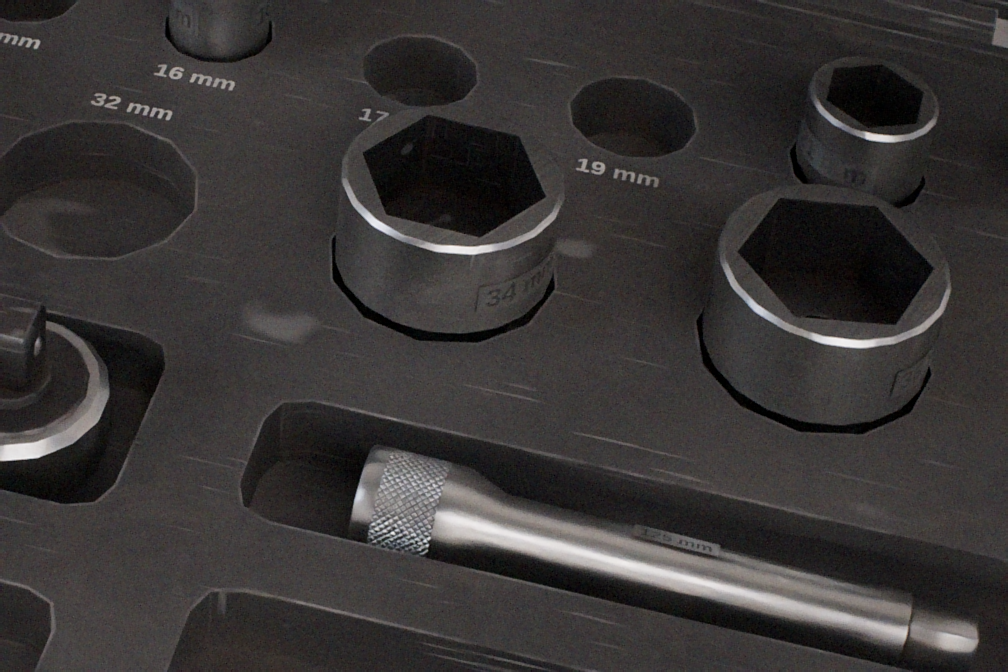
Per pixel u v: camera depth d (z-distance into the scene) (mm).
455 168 568
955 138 603
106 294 555
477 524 513
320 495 540
